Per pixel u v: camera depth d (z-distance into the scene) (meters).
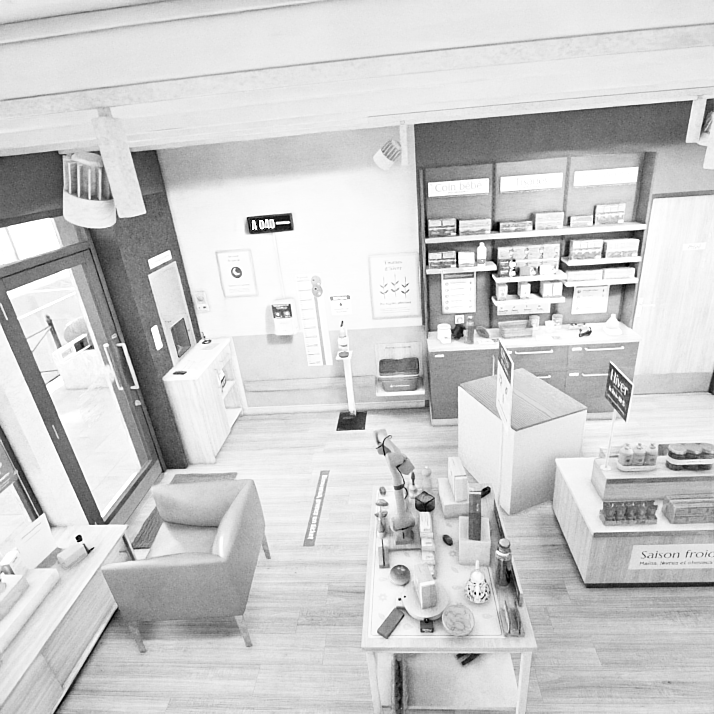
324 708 2.388
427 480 2.643
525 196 4.071
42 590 2.576
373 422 4.881
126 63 0.913
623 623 2.667
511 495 3.438
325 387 5.031
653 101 3.340
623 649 2.532
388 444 2.282
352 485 3.989
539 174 3.988
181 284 4.481
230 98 1.447
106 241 3.499
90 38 0.898
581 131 3.852
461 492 2.433
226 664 2.642
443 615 1.913
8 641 2.341
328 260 4.452
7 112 0.968
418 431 4.658
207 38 0.888
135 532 3.675
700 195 4.038
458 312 4.555
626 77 1.846
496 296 4.373
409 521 2.311
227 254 4.469
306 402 5.144
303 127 3.030
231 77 0.918
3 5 0.444
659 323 4.580
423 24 0.858
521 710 2.027
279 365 4.967
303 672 2.566
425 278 4.247
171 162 4.149
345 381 4.985
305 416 5.107
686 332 4.602
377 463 4.240
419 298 4.560
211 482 3.028
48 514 3.079
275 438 4.755
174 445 4.288
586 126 3.834
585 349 4.197
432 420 4.688
